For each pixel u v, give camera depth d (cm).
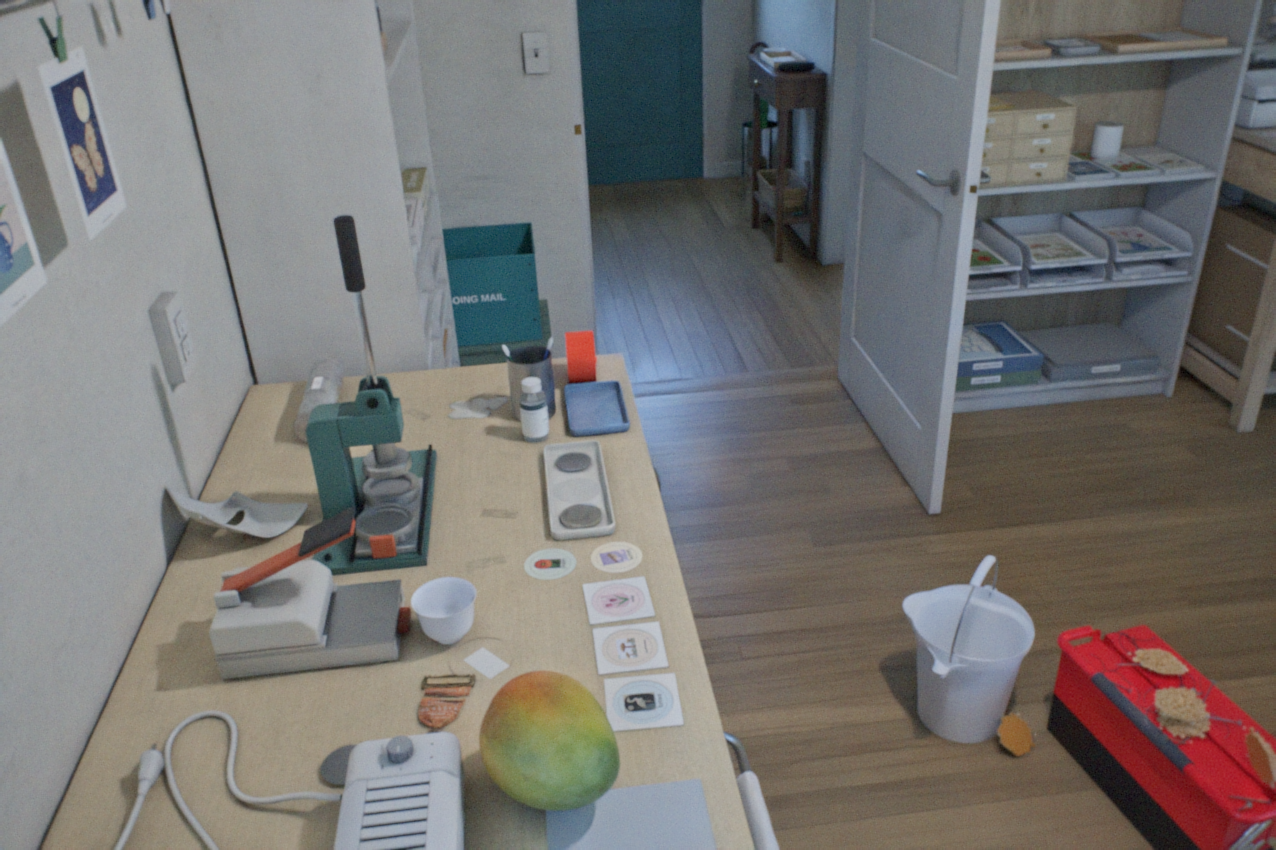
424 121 250.5
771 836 109.5
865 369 348.9
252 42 170.6
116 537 130.4
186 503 150.7
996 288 334.3
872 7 310.9
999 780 217.5
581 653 125.4
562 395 185.5
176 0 166.4
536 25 313.7
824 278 472.5
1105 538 290.4
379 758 102.6
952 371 281.3
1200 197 333.3
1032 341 368.1
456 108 322.2
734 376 387.4
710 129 610.4
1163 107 347.8
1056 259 336.3
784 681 245.8
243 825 104.9
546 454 166.3
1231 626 256.5
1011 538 292.2
